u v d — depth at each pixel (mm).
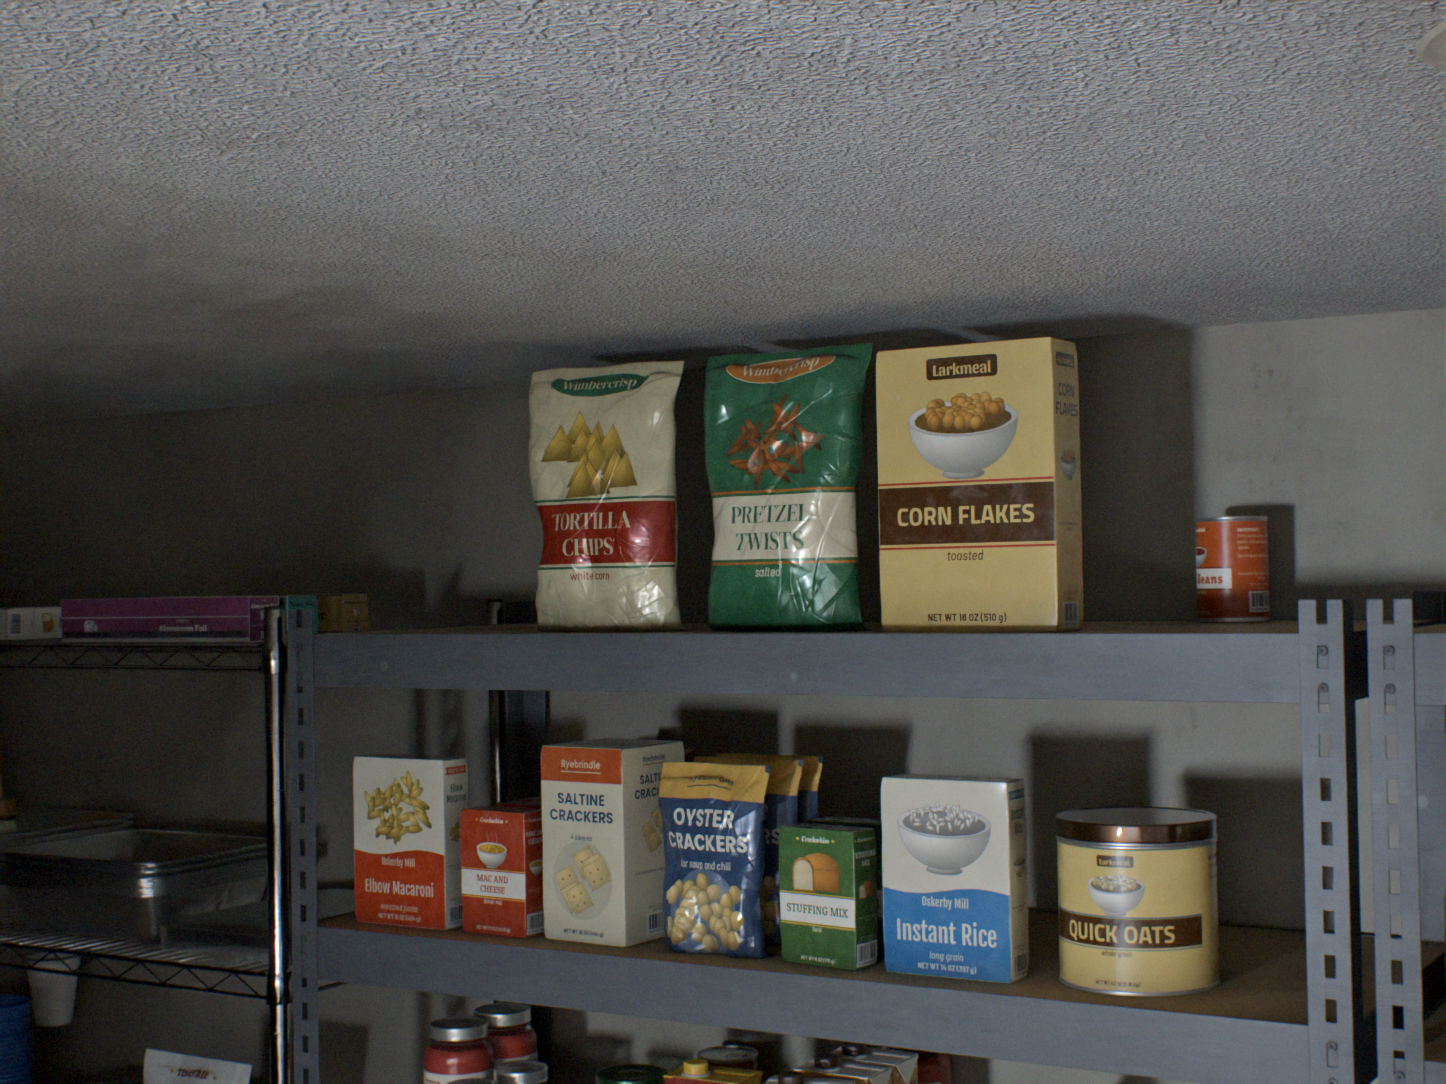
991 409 1947
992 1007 1875
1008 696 1869
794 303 1994
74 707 3209
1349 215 1550
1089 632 1887
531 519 2741
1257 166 1353
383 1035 2871
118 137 1202
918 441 1990
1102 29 1002
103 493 3178
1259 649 1747
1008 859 1925
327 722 2930
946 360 1974
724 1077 2093
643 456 2175
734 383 2128
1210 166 1350
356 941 2280
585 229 1549
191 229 1517
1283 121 1217
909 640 1922
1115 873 1866
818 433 2063
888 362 2010
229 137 1208
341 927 2309
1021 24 990
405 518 2857
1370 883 2158
